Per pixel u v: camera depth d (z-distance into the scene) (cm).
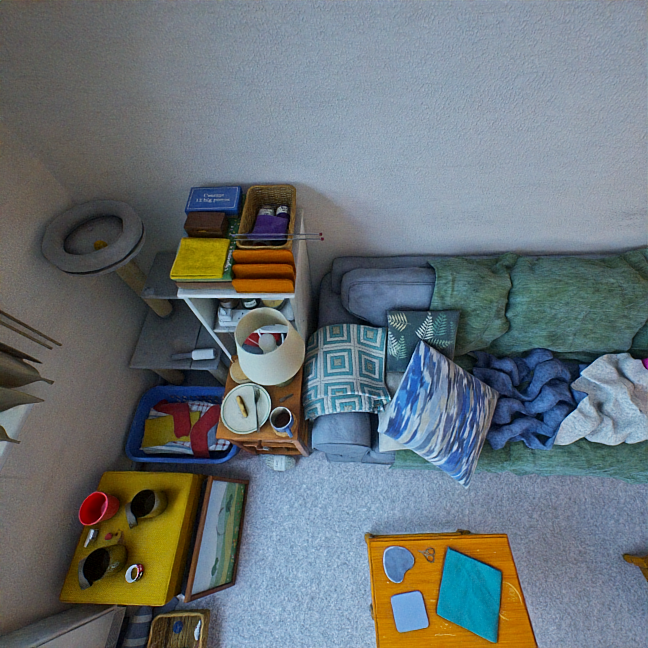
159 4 80.1
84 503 125.5
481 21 80.8
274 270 105.6
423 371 121.2
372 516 160.5
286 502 165.2
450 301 130.3
